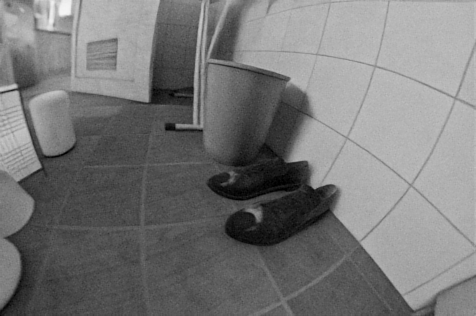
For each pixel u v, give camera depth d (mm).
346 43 316
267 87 369
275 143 643
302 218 305
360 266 248
